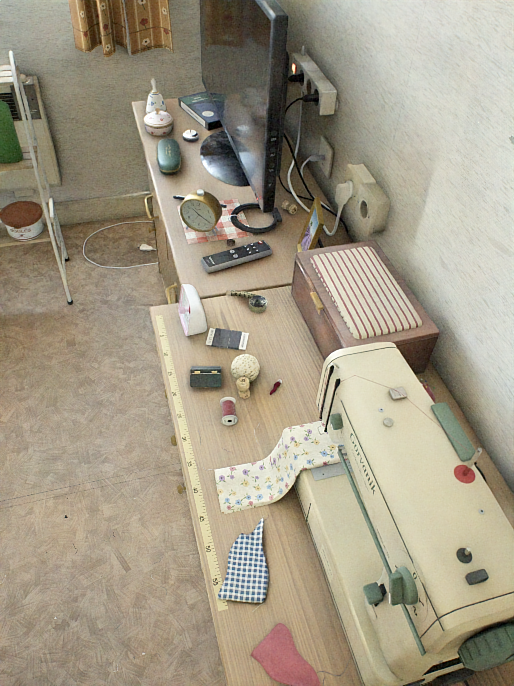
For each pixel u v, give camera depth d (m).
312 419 1.027
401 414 0.690
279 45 1.087
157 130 1.691
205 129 1.757
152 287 2.319
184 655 1.425
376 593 0.664
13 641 1.427
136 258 2.436
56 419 1.872
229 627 0.787
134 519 1.656
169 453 1.808
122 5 1.839
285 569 0.845
